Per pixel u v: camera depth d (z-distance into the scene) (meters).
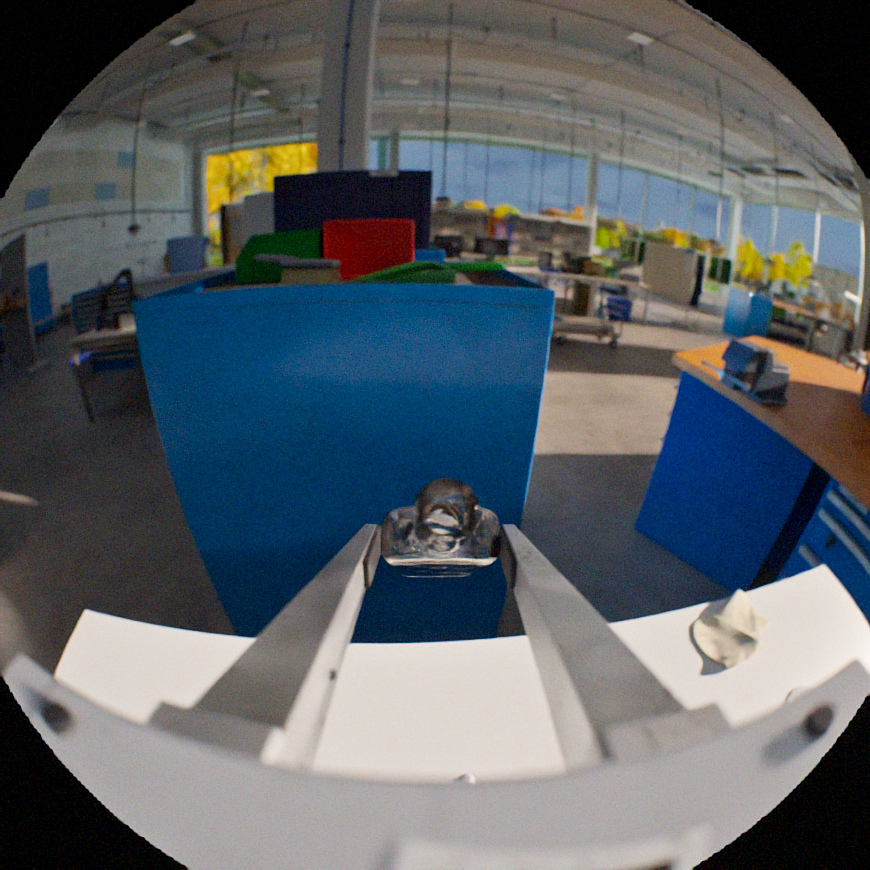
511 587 0.128
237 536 0.893
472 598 1.016
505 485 0.850
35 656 0.865
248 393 0.729
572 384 3.648
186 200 13.873
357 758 0.303
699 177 15.372
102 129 6.963
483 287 0.661
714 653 0.389
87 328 3.551
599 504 2.035
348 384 0.732
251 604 1.012
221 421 0.753
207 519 0.867
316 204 1.335
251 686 0.062
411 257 0.897
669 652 0.404
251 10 4.036
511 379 0.741
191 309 0.645
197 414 0.742
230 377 0.711
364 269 0.905
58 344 5.415
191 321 0.655
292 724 0.056
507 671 0.399
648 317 7.749
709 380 1.247
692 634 0.422
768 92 4.731
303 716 0.061
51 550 1.397
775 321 6.877
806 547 0.817
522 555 0.128
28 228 5.474
